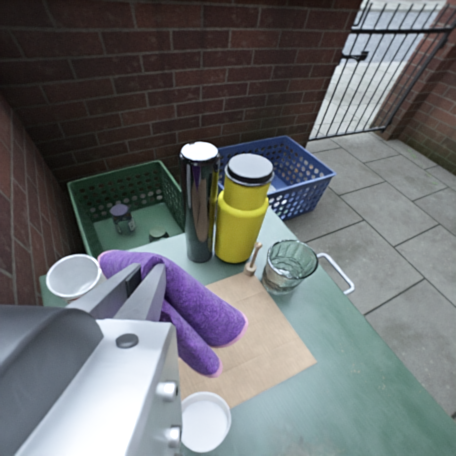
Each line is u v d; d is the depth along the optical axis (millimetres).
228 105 1172
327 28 1040
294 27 980
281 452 316
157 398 55
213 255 514
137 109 1003
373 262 1231
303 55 1103
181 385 356
